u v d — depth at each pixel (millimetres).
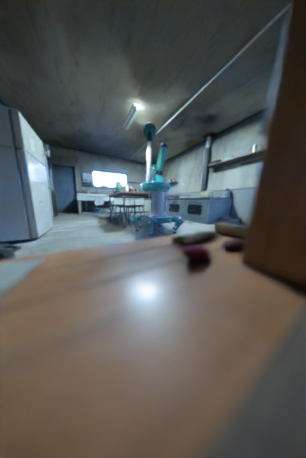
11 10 945
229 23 993
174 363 124
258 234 295
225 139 2430
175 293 219
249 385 110
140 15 959
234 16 955
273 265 274
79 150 3526
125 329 156
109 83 1515
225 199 2275
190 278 300
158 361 125
